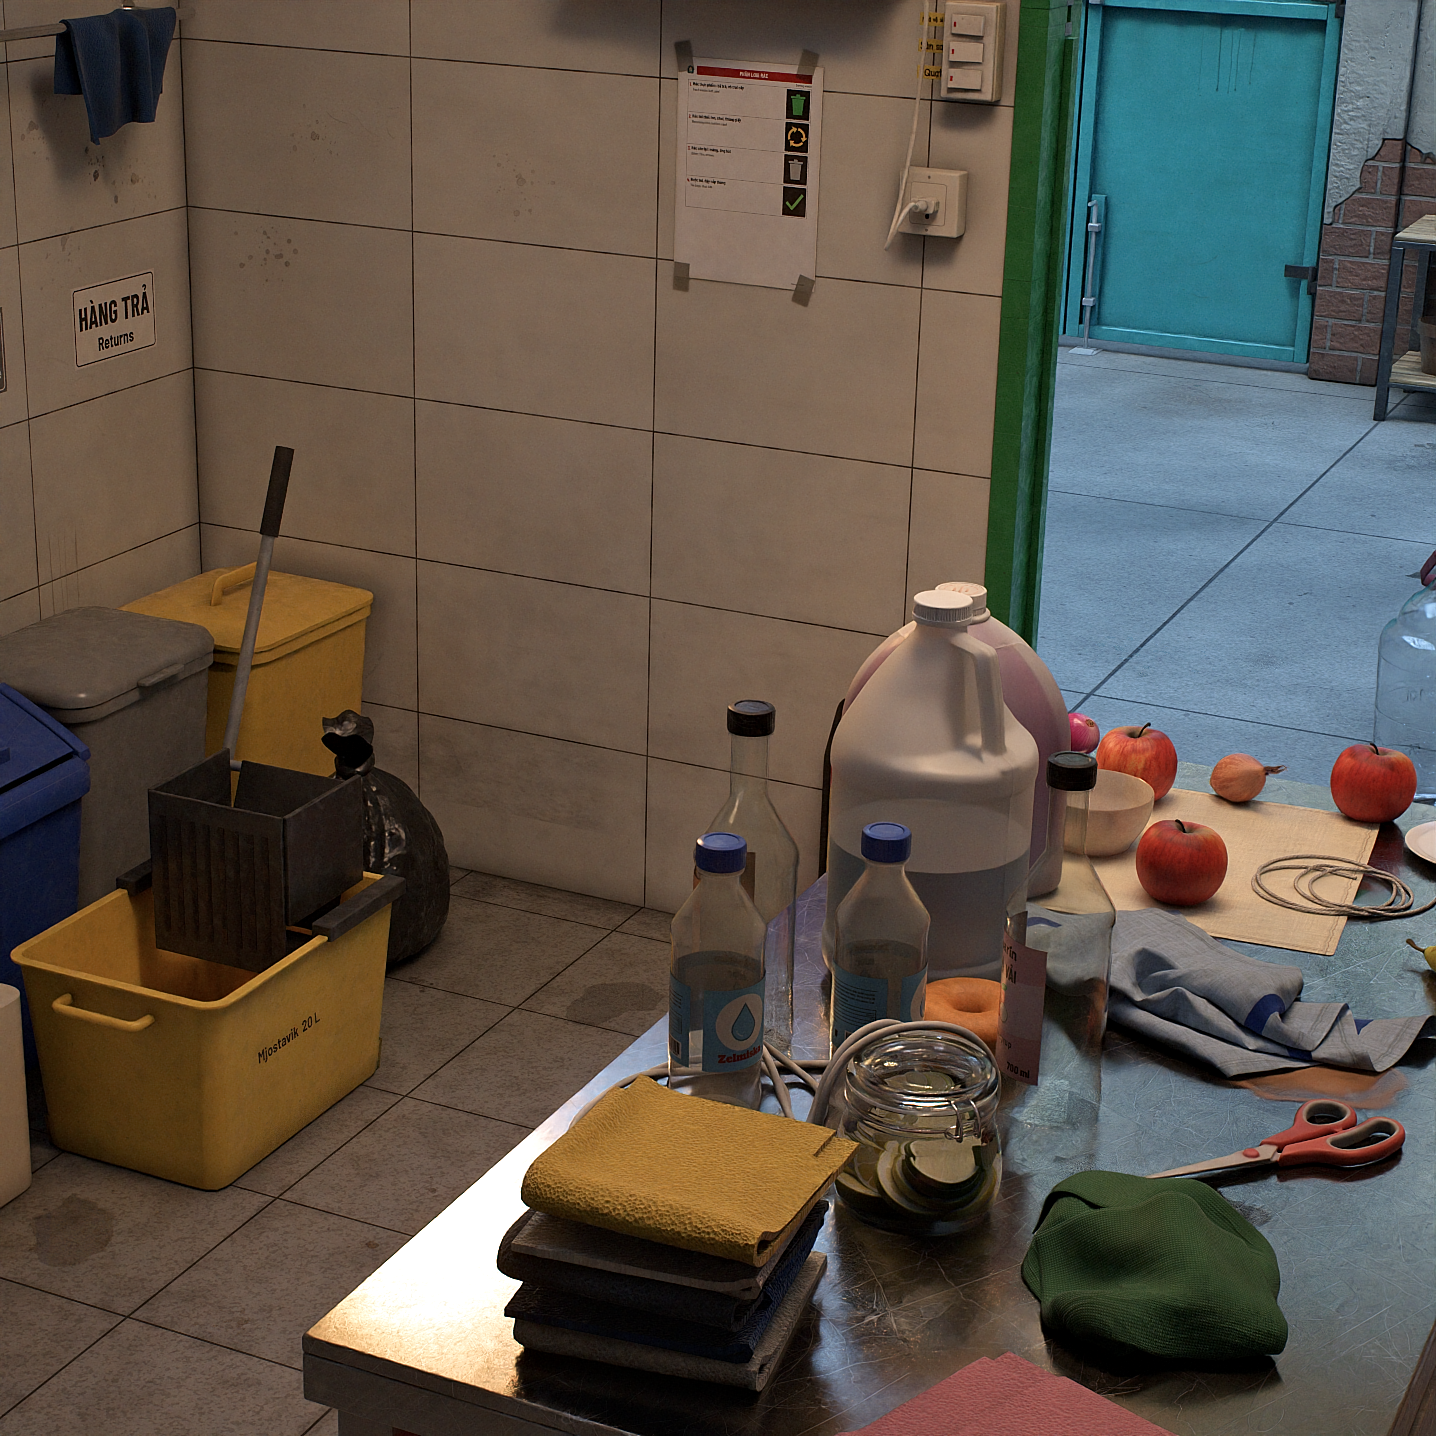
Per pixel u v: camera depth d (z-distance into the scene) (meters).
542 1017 3.807
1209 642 5.489
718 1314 1.526
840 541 3.840
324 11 3.941
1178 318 8.007
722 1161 1.606
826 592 3.874
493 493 4.064
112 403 4.060
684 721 4.040
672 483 3.928
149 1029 3.265
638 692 4.059
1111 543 6.157
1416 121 7.510
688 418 3.885
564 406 3.967
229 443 4.244
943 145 3.601
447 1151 3.441
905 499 3.778
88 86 3.741
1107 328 8.082
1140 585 5.853
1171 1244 1.625
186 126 4.102
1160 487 6.636
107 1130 3.363
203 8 4.027
